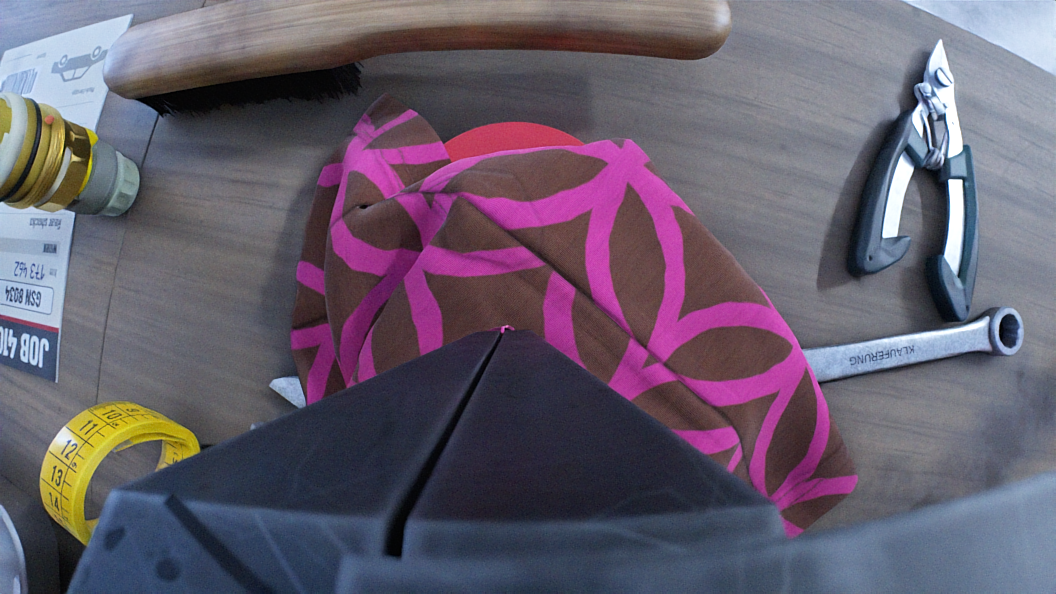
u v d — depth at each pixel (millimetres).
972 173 141
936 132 153
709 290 136
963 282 139
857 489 147
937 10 1026
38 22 198
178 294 172
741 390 133
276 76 170
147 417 136
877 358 144
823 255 154
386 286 139
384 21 132
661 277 133
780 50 160
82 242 179
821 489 142
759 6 162
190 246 173
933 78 147
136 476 169
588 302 128
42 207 135
